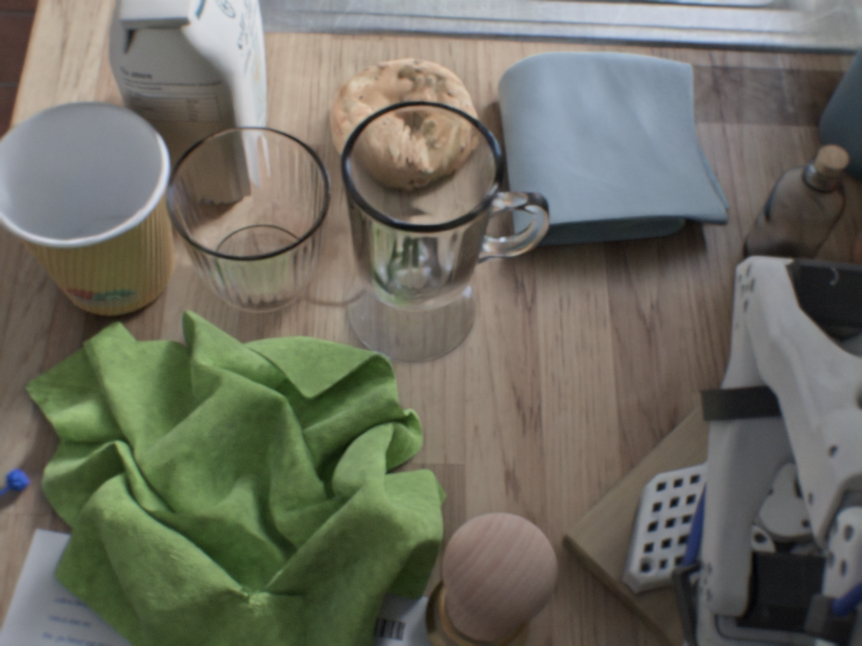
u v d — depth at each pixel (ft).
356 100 2.239
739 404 1.448
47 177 2.009
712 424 1.506
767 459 1.444
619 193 2.162
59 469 1.888
